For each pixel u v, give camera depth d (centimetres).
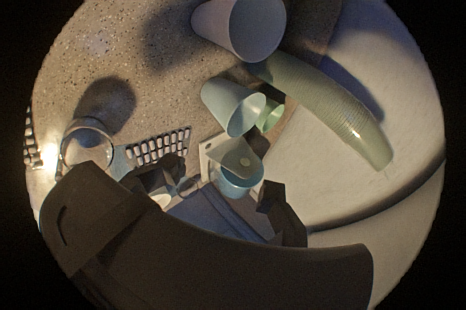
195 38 10.7
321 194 32.9
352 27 8.3
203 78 16.2
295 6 12.0
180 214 159.3
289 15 14.1
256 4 6.7
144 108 12.9
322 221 36.3
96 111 7.8
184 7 6.7
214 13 5.8
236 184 28.6
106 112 9.0
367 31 6.3
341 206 28.0
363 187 20.7
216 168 42.6
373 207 18.6
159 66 10.6
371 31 5.6
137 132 14.2
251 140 43.3
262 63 17.3
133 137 14.1
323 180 30.6
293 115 29.6
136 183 5.9
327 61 16.8
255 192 62.6
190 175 34.5
